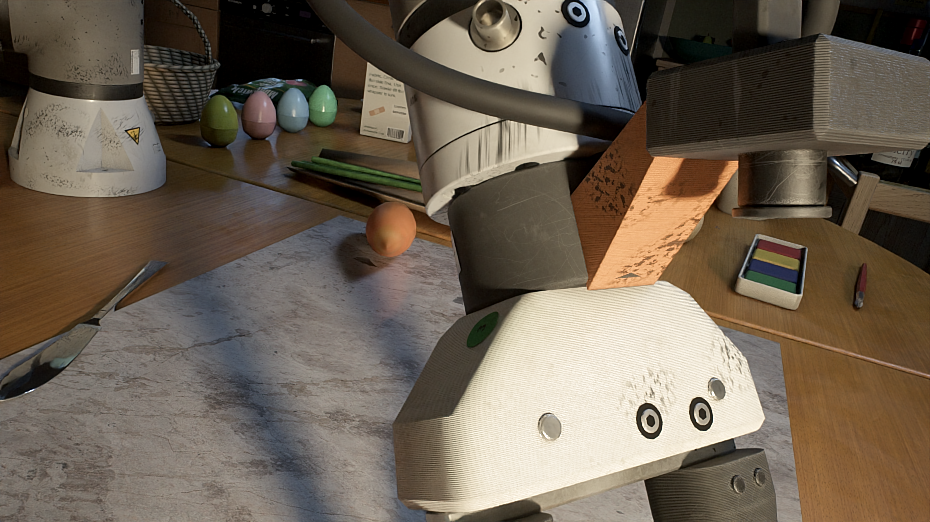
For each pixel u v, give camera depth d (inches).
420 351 17.13
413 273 21.72
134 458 11.95
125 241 20.49
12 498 10.69
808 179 4.76
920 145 4.78
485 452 5.42
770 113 4.33
